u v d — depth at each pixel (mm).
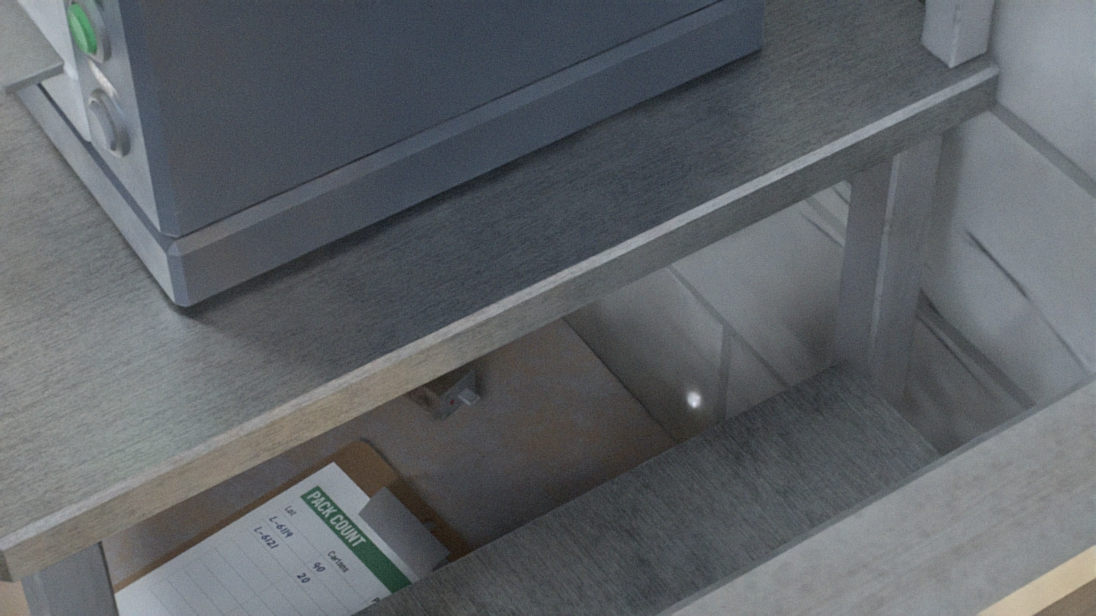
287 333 1248
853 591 664
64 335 1250
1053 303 1487
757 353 1880
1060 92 1387
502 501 1937
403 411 2008
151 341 1246
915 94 1373
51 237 1303
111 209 1293
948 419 1659
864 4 1432
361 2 1187
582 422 1995
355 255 1288
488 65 1270
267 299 1266
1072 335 1483
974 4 1359
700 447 1384
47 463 1188
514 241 1294
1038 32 1381
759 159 1336
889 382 1589
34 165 1344
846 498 1355
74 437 1200
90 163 1291
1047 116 1407
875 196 1462
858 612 659
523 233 1298
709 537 1337
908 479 696
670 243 1310
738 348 1901
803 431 1391
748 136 1350
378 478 1952
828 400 1408
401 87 1242
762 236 1787
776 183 1332
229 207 1225
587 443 1979
